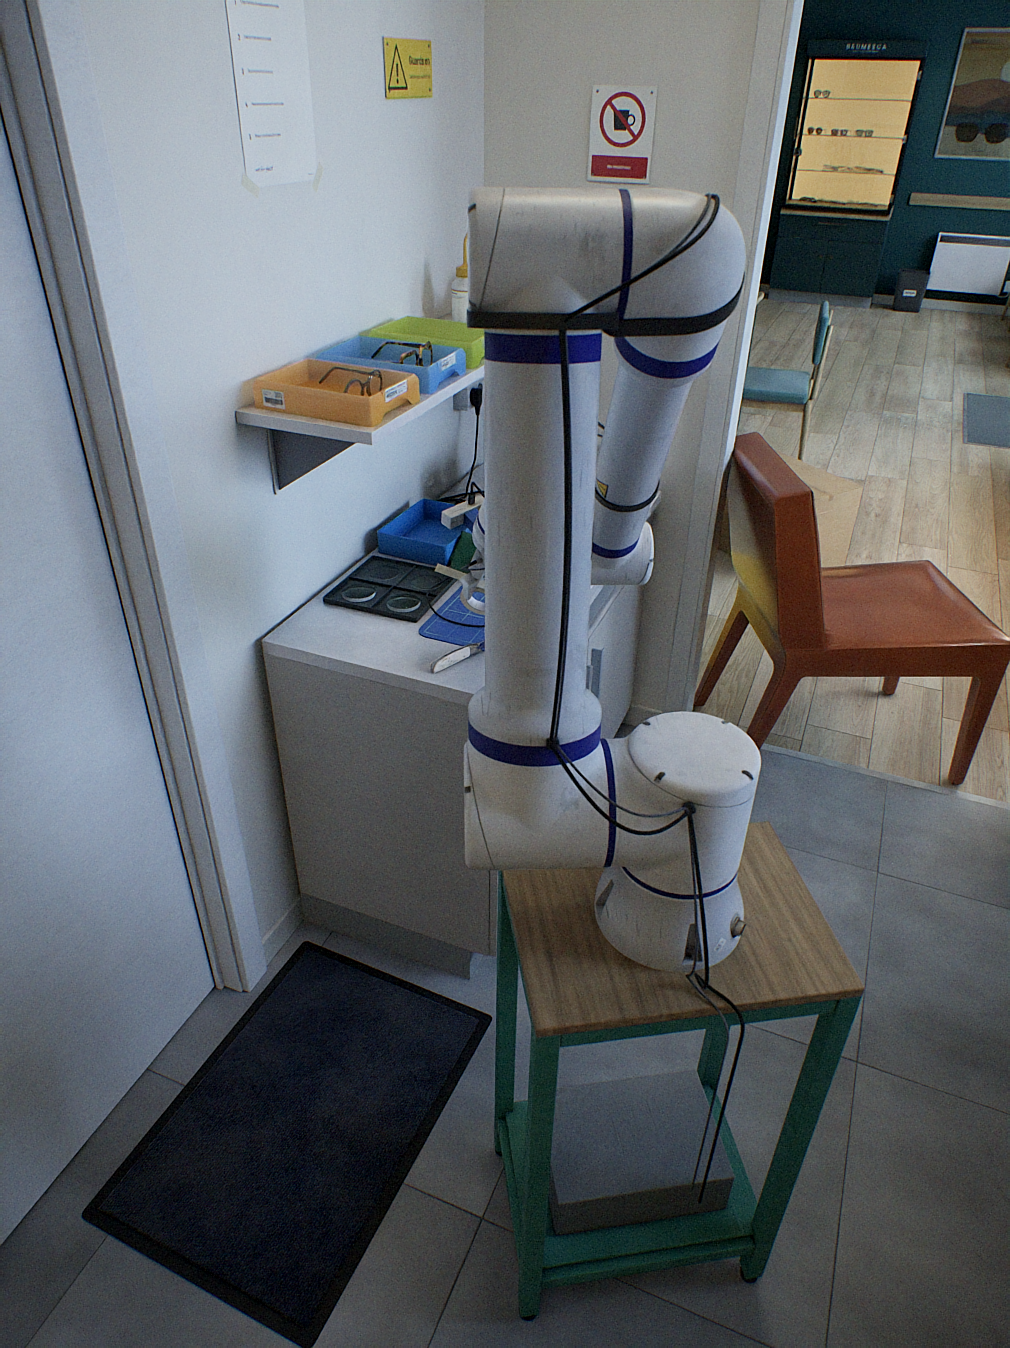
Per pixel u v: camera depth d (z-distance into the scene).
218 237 1.465
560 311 0.854
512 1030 1.550
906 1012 2.054
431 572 2.049
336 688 1.792
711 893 1.131
